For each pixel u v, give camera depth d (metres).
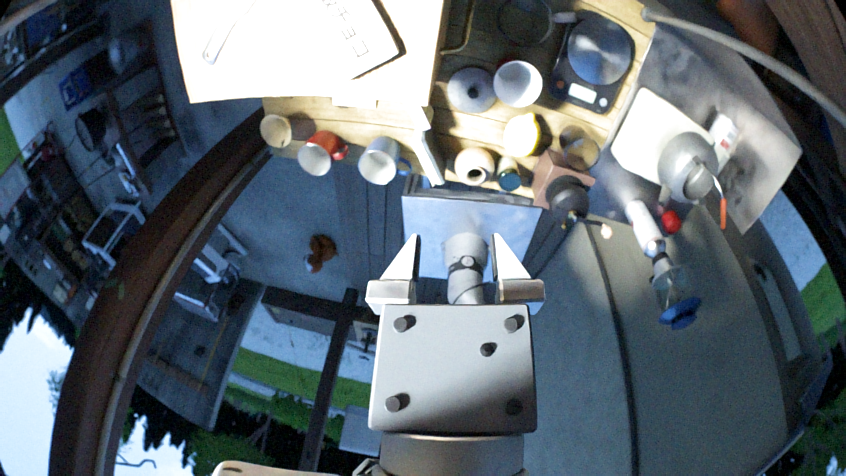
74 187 1.705
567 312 1.533
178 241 0.432
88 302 1.959
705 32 0.149
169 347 2.114
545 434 1.359
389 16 0.212
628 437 0.736
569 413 1.208
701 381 0.510
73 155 1.398
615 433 0.819
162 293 0.379
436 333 0.102
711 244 0.587
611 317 1.102
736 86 0.260
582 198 0.471
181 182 0.488
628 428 0.759
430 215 0.880
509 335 0.098
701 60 0.275
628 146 0.441
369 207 1.774
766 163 0.266
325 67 0.259
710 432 0.387
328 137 0.570
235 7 0.185
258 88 0.277
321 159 0.633
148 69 0.865
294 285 2.776
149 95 1.041
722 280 0.520
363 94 0.285
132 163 1.008
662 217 0.609
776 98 0.235
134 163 1.019
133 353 0.287
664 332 0.759
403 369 0.095
